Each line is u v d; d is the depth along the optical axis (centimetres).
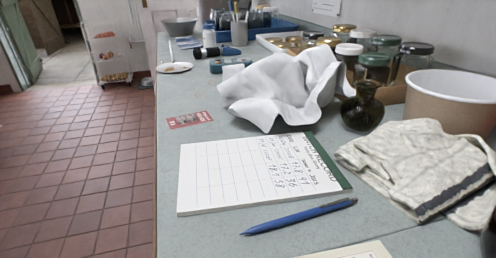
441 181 31.8
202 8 157.7
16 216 155.7
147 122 252.3
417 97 44.8
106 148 215.6
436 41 62.6
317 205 32.9
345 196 34.1
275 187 34.8
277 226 29.7
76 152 211.6
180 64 85.4
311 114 49.3
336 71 47.5
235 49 93.8
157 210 32.9
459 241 28.1
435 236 28.7
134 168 192.3
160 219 31.6
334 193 34.2
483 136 43.4
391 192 32.7
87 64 428.2
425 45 57.0
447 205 30.5
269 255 27.2
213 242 28.7
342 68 49.7
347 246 27.8
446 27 59.9
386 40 62.5
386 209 32.1
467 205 31.7
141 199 165.4
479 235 28.7
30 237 142.6
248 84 52.0
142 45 342.8
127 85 339.7
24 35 356.2
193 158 40.7
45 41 468.0
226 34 110.4
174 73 78.5
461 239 28.3
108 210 158.0
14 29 330.8
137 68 353.8
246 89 53.0
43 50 520.6
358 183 36.2
